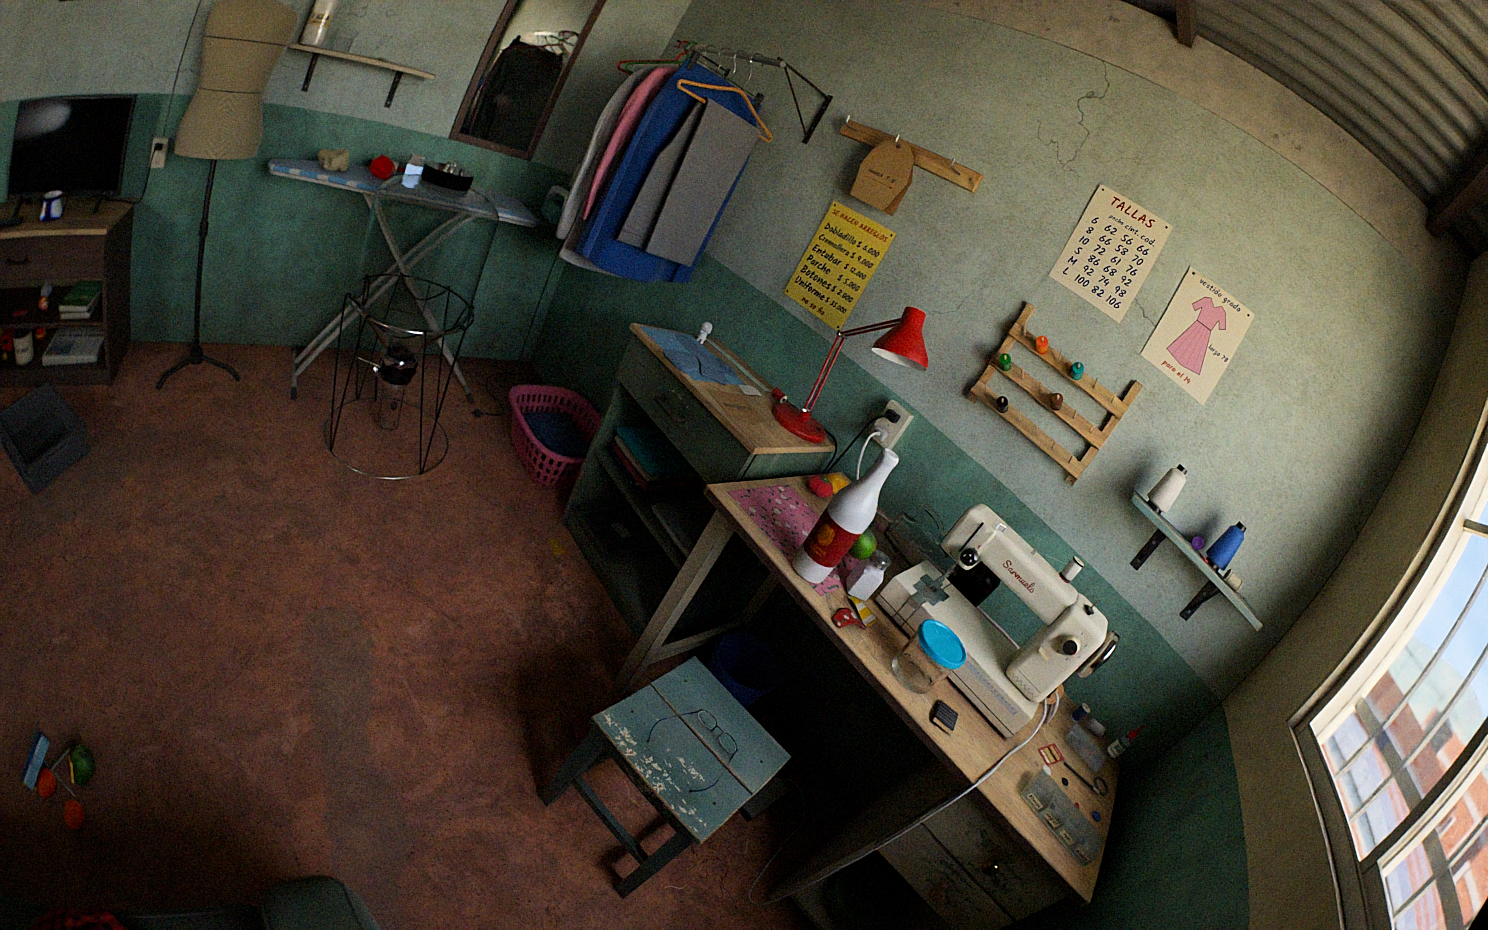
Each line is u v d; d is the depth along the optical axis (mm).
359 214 1715
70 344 865
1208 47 696
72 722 390
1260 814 395
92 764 364
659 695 977
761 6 1660
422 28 1384
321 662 1000
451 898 739
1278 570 721
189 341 1436
